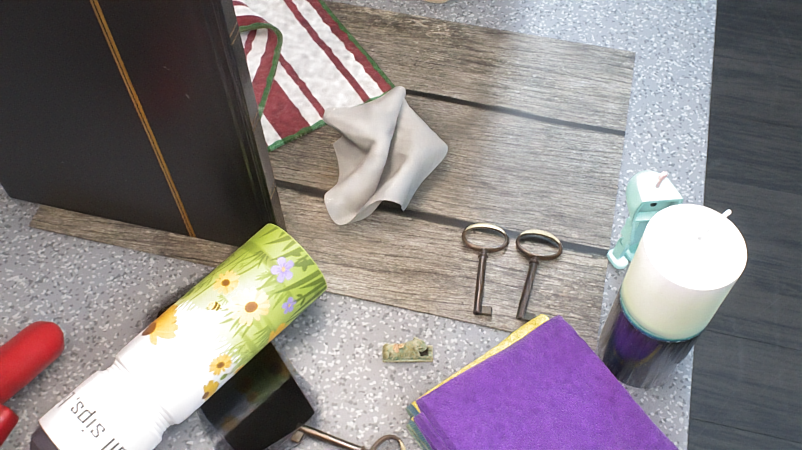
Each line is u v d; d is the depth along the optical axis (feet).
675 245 1.549
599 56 2.458
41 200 2.172
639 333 1.724
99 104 1.742
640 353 1.778
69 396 1.722
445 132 2.310
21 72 1.716
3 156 2.028
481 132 2.309
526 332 1.940
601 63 2.443
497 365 1.859
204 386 1.768
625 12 2.566
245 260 1.838
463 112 2.348
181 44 1.518
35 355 1.861
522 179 2.221
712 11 2.564
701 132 2.310
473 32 2.516
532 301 2.025
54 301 2.047
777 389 5.044
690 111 2.351
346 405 1.896
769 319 5.295
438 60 2.456
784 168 5.931
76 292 2.060
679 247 1.546
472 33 2.514
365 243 2.119
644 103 2.368
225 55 1.517
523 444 1.785
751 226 5.672
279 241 1.855
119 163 1.920
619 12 2.566
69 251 2.124
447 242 2.118
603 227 2.137
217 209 1.983
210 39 1.487
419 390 1.913
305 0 2.584
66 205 2.160
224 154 1.781
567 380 1.862
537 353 1.885
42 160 1.997
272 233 1.873
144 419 1.706
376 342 1.979
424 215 2.163
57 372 1.947
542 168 2.240
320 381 1.928
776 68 6.445
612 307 1.833
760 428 4.915
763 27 6.683
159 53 1.555
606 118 2.331
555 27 2.534
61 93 1.743
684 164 2.251
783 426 4.920
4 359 1.819
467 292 2.040
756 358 5.154
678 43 2.493
